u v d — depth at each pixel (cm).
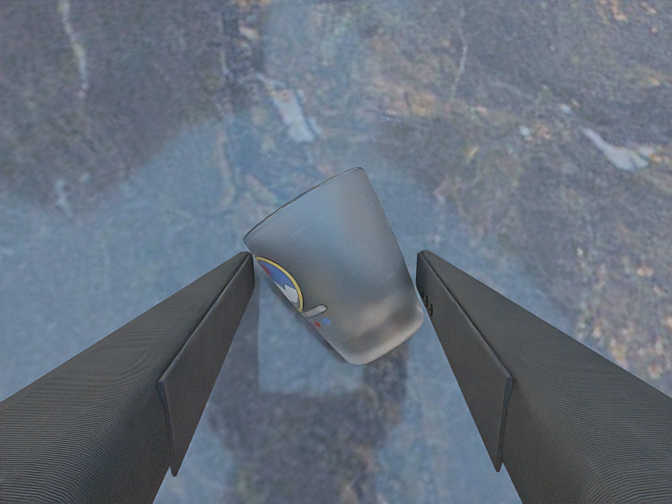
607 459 5.8
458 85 20.7
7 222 17.3
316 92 19.9
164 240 17.7
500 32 21.6
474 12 21.8
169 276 17.4
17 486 5.3
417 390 17.2
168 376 8.1
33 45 19.2
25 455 5.8
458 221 19.1
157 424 7.8
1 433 6.3
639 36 22.3
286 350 17.1
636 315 18.8
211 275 13.5
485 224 19.1
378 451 16.6
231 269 14.2
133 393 7.4
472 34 21.4
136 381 7.7
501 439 8.3
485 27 21.6
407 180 19.3
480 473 16.7
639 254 19.5
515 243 19.0
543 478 6.7
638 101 21.4
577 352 8.6
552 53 21.6
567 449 6.3
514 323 9.9
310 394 16.8
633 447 5.9
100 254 17.4
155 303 17.1
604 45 22.0
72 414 6.7
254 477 16.0
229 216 18.2
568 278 18.9
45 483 5.4
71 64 19.2
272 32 20.4
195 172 18.5
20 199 17.6
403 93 20.3
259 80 19.8
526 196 19.6
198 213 18.1
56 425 6.4
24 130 18.3
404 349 17.5
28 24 19.4
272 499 15.9
